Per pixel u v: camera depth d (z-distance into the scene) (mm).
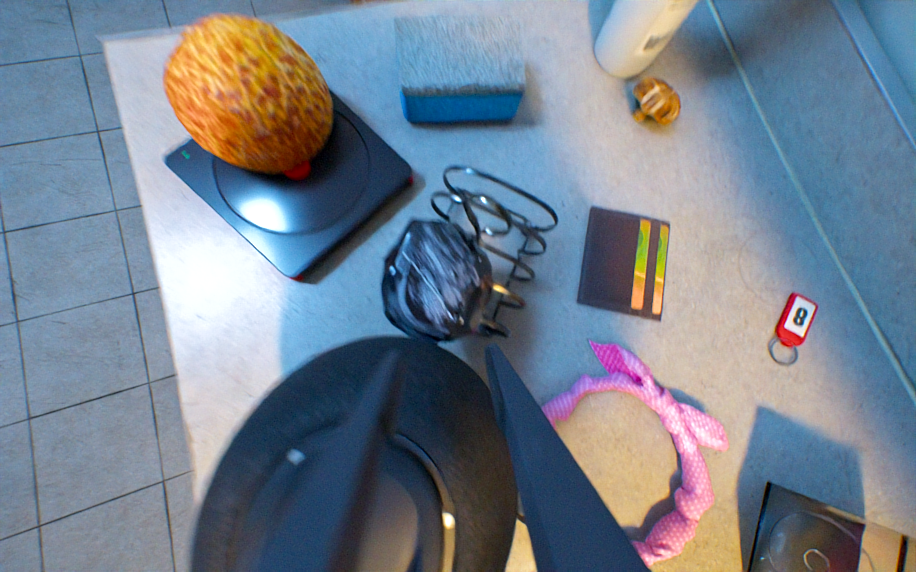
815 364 297
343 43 316
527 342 280
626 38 300
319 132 256
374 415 80
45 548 984
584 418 273
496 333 261
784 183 327
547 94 325
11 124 1180
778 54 315
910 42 260
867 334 306
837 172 299
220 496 116
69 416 1042
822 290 310
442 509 117
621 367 279
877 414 294
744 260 310
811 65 297
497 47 278
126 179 1178
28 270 1104
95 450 1032
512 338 280
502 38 280
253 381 258
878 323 304
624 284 291
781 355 296
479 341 277
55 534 991
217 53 217
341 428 76
